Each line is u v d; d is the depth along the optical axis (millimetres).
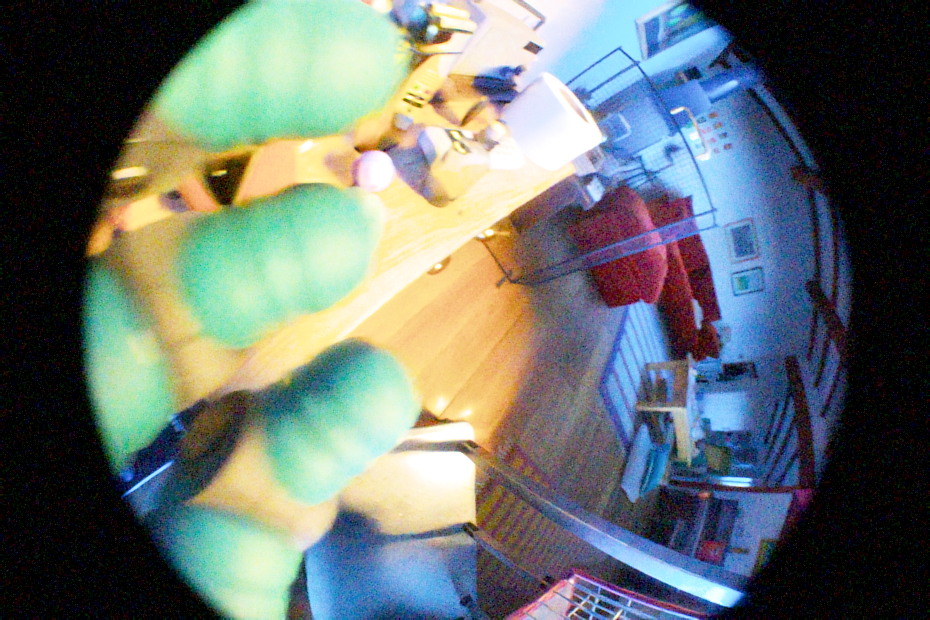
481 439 825
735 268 2389
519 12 288
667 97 979
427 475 540
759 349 2570
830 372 1010
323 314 160
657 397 1725
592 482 1226
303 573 280
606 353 1471
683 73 1036
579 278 1387
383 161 165
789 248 1548
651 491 2029
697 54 713
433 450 563
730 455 2226
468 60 239
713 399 3687
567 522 316
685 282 2189
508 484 444
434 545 503
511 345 973
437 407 752
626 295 1338
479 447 577
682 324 2456
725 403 3439
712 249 2539
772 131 976
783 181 1209
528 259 1130
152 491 54
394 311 722
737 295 2535
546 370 1078
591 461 1233
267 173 86
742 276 2346
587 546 1151
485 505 779
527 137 322
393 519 466
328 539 369
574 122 270
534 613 220
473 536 520
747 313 2530
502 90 353
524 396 976
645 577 1538
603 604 1333
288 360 141
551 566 935
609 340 1521
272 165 87
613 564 1421
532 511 907
